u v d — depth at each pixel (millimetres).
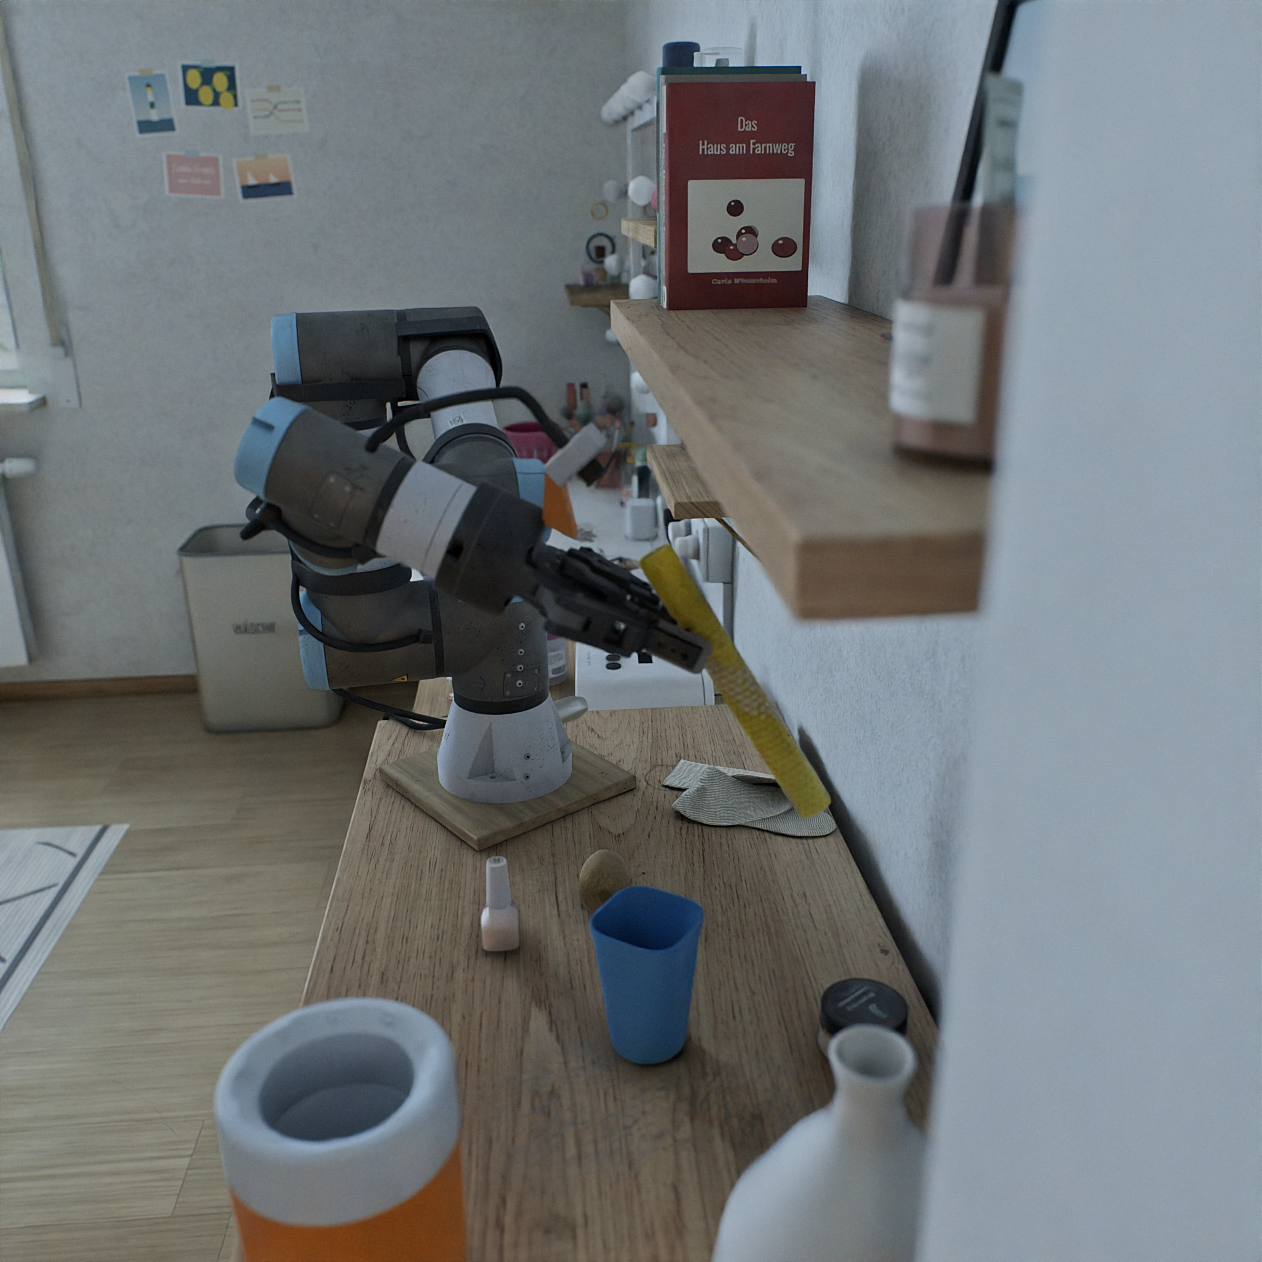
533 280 3177
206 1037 2069
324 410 936
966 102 723
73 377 3163
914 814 889
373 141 3022
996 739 227
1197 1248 162
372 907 936
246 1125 495
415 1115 498
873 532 342
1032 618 208
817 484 398
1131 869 176
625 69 3010
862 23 934
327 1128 576
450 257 3138
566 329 3230
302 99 2973
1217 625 151
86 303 3105
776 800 1077
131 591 3393
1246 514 143
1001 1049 231
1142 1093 175
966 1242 256
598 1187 669
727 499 463
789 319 898
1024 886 216
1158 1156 171
